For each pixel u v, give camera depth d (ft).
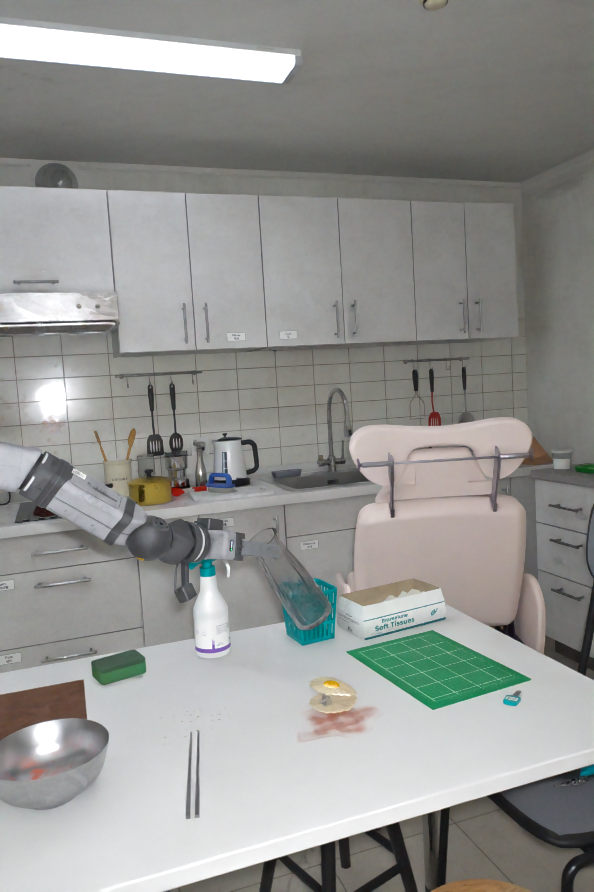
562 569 9.774
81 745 3.457
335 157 10.514
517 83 8.216
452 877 5.887
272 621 9.398
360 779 3.208
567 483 9.545
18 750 3.374
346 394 11.635
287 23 6.541
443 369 12.229
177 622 8.959
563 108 9.092
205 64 6.940
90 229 9.087
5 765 3.292
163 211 9.387
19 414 9.947
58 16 6.186
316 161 10.648
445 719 3.721
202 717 3.910
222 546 3.702
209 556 3.747
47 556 8.373
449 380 12.283
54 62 7.025
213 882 6.000
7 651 8.285
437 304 10.882
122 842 2.858
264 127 9.126
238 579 9.200
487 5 6.436
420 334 10.814
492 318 11.236
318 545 9.554
